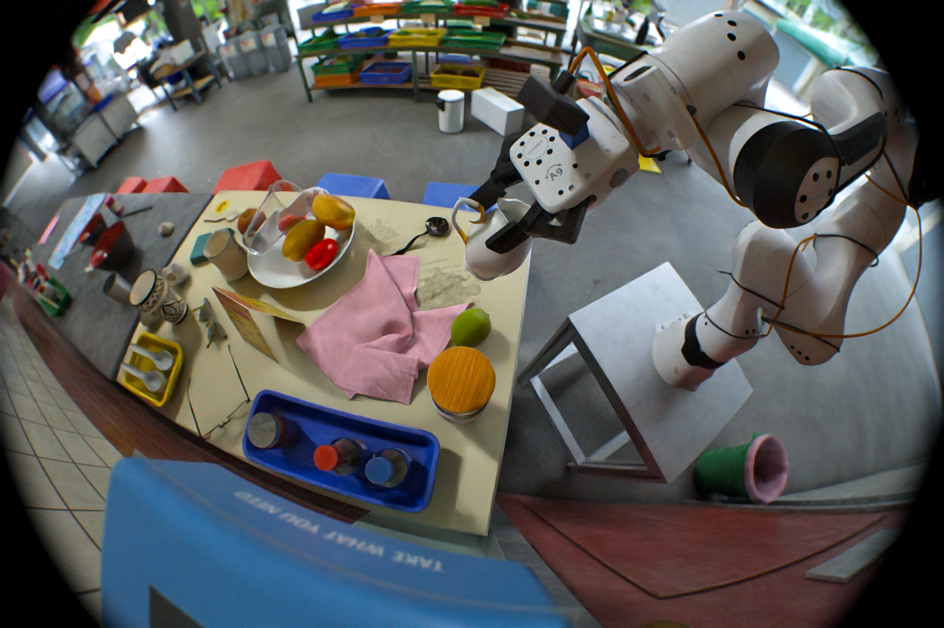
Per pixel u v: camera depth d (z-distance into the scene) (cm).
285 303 52.2
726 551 27.9
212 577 5.7
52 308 45.1
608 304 66.9
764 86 15.6
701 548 31.7
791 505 59.3
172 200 65.9
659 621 13.2
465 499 39.9
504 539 35.7
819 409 113.4
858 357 130.8
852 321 147.0
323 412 41.2
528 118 208.7
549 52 174.4
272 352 44.4
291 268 54.6
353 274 55.5
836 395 117.0
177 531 6.2
